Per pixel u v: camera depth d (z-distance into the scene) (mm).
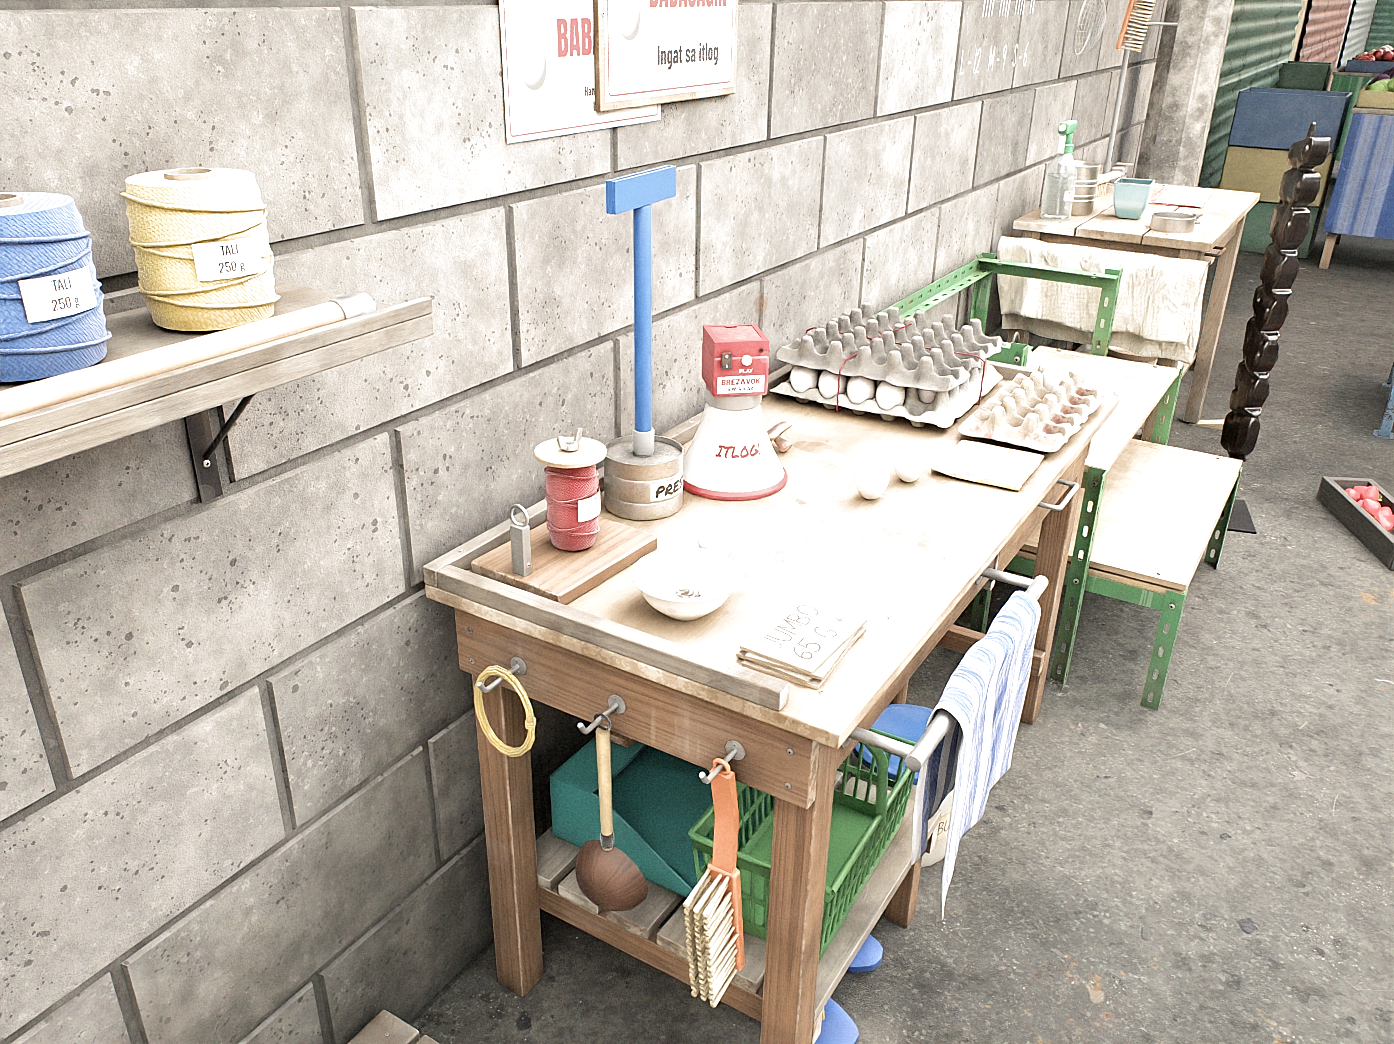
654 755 1658
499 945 1462
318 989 1275
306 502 1077
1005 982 1514
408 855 1349
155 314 815
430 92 1086
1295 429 3449
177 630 987
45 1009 971
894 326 1791
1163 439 2589
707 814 1348
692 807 1554
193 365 714
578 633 1118
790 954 1169
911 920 1612
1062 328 2760
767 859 1464
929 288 2390
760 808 1495
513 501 1358
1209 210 2925
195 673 1015
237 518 1012
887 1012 1467
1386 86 5147
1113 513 2246
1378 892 1676
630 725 1145
